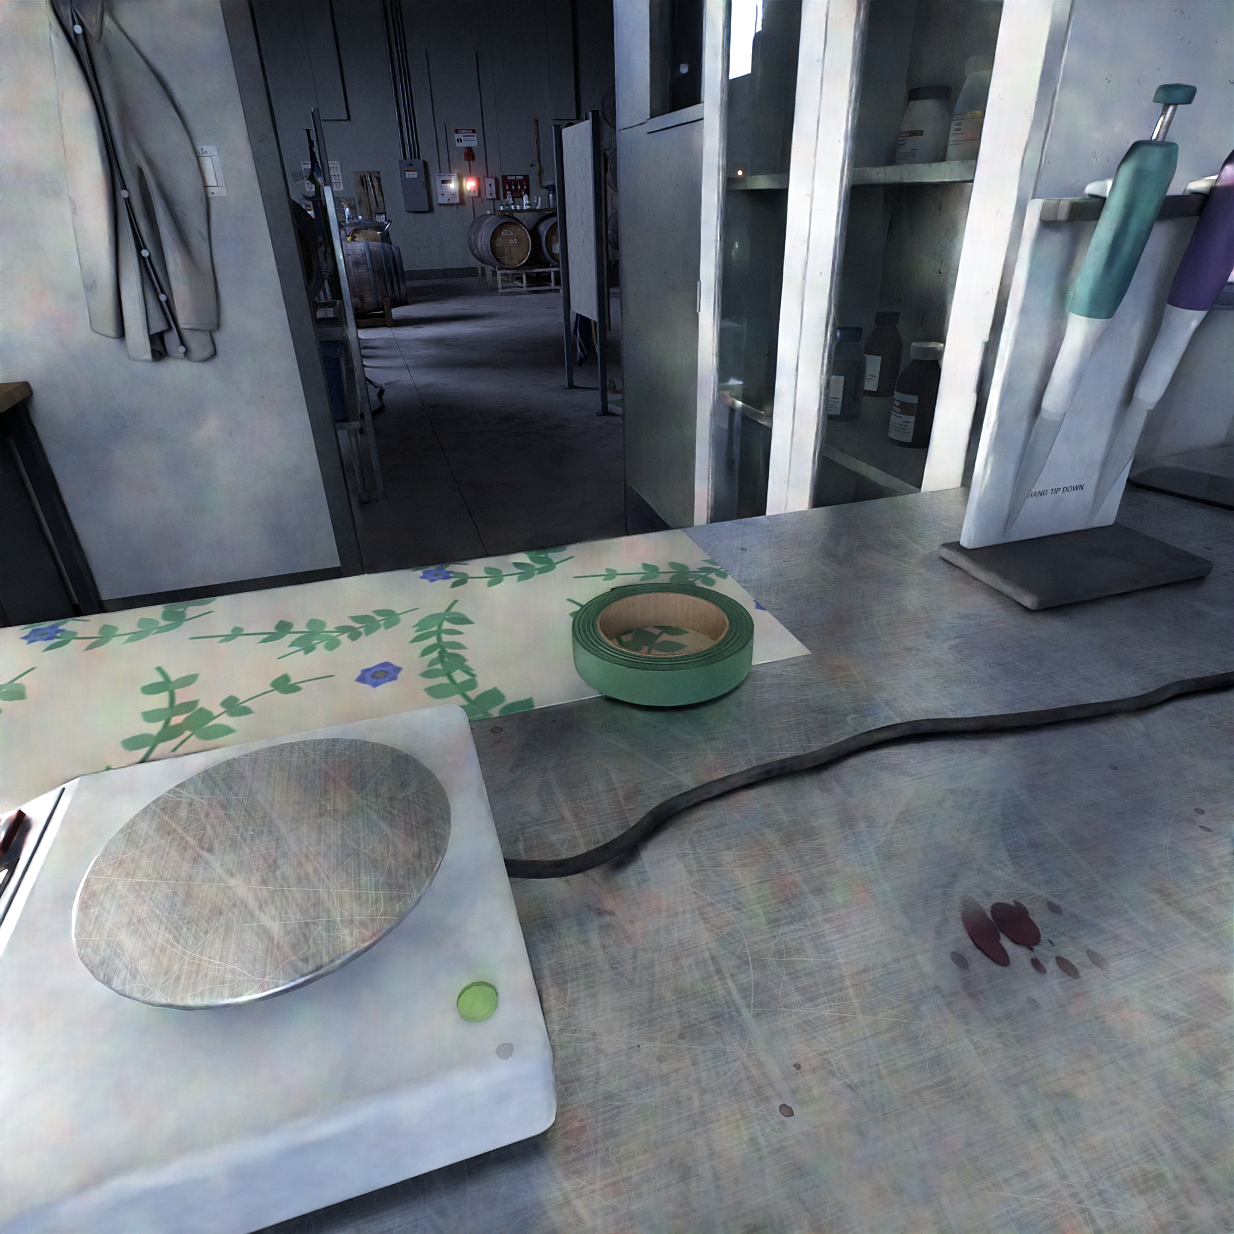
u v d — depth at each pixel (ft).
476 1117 0.700
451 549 9.399
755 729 1.353
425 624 1.712
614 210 44.334
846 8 2.850
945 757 1.273
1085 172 2.299
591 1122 0.784
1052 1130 0.765
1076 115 2.210
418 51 38.299
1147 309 1.736
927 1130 0.769
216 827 0.884
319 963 0.722
